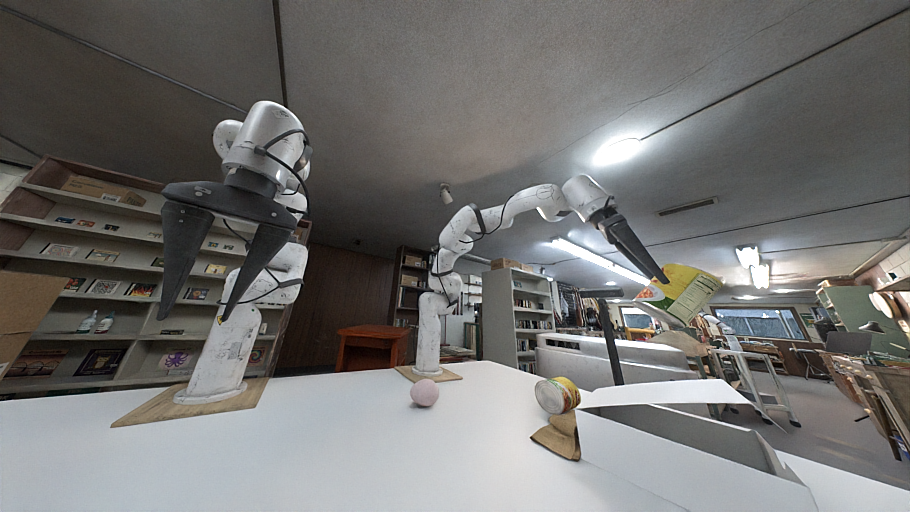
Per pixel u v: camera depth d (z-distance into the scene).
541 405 0.537
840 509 0.285
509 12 0.736
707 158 1.292
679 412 0.393
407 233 2.905
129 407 0.408
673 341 2.901
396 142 1.343
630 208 1.896
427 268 3.387
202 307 1.871
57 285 1.045
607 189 1.655
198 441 0.327
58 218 1.565
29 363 1.365
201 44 1.041
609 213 0.474
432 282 0.827
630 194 1.696
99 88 1.309
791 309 6.234
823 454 1.929
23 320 0.952
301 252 0.637
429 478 0.287
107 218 1.704
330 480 0.272
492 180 1.648
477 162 1.466
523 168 1.492
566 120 1.115
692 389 0.342
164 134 1.649
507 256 3.643
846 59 0.795
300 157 0.360
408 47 0.855
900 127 1.027
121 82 1.261
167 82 1.241
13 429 0.323
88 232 1.508
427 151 1.400
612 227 0.423
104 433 0.329
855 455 1.952
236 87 1.241
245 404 0.435
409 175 1.661
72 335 1.340
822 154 1.206
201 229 0.243
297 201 0.668
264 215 0.276
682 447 0.281
